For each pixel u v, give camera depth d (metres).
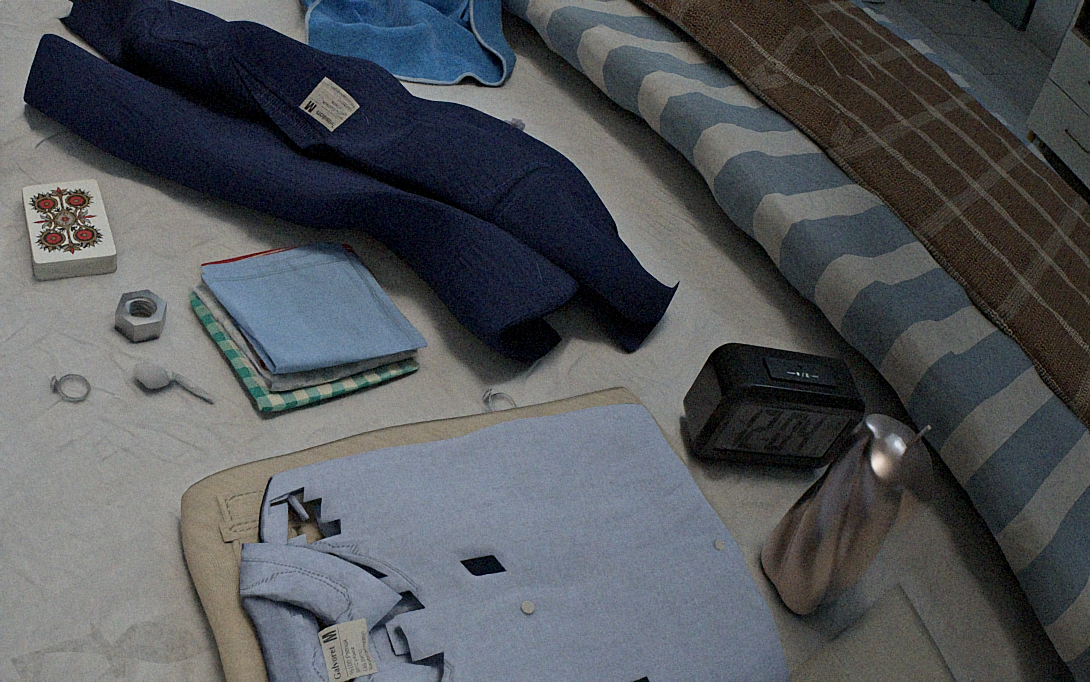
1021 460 0.453
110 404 0.585
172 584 0.501
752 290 0.669
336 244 0.672
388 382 0.598
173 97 0.714
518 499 0.467
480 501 0.465
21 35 0.892
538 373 0.604
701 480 0.542
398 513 0.467
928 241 0.620
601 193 0.745
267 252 0.670
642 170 0.775
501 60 0.888
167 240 0.686
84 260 0.649
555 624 0.430
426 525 0.459
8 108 0.802
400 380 0.599
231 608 0.462
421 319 0.636
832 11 0.960
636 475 0.477
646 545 0.447
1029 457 0.458
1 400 0.585
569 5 0.826
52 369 0.603
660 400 0.589
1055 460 0.457
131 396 0.589
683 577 0.434
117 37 0.844
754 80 0.766
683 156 0.796
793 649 0.455
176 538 0.521
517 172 0.593
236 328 0.610
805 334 0.637
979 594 0.462
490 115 0.766
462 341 0.624
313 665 0.433
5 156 0.755
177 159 0.691
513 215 0.587
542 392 0.593
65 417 0.577
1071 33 1.819
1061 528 0.411
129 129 0.701
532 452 0.490
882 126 0.748
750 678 0.387
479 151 0.604
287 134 0.708
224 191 0.683
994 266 0.598
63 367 0.604
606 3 0.876
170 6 0.883
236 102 0.713
